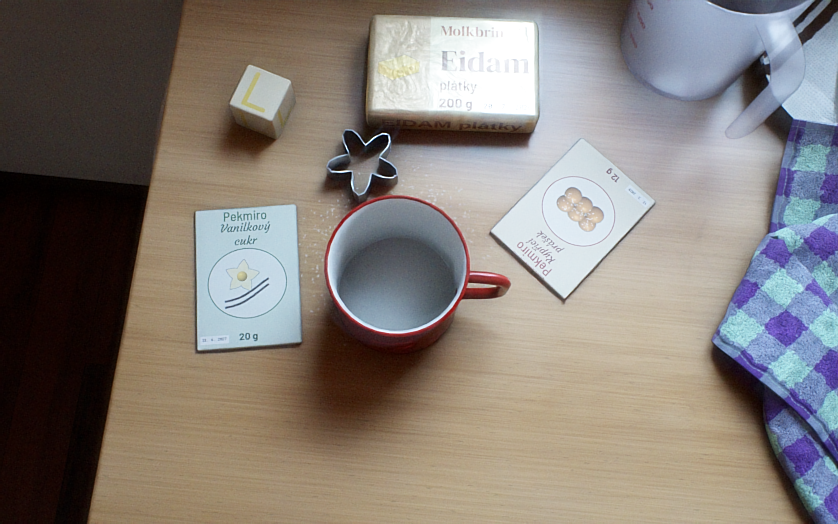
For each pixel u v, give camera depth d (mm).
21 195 1570
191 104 715
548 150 712
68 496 1442
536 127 717
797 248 671
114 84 1150
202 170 701
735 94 729
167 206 693
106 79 1138
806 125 683
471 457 649
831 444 639
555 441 654
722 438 657
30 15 999
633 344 673
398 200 610
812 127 682
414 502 640
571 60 733
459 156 709
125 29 1009
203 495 638
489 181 704
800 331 647
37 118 1284
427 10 742
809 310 650
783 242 667
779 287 658
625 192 700
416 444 651
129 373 659
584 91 726
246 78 683
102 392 1485
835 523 627
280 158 705
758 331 652
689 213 701
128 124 1273
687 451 654
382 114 687
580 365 668
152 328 668
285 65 726
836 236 665
